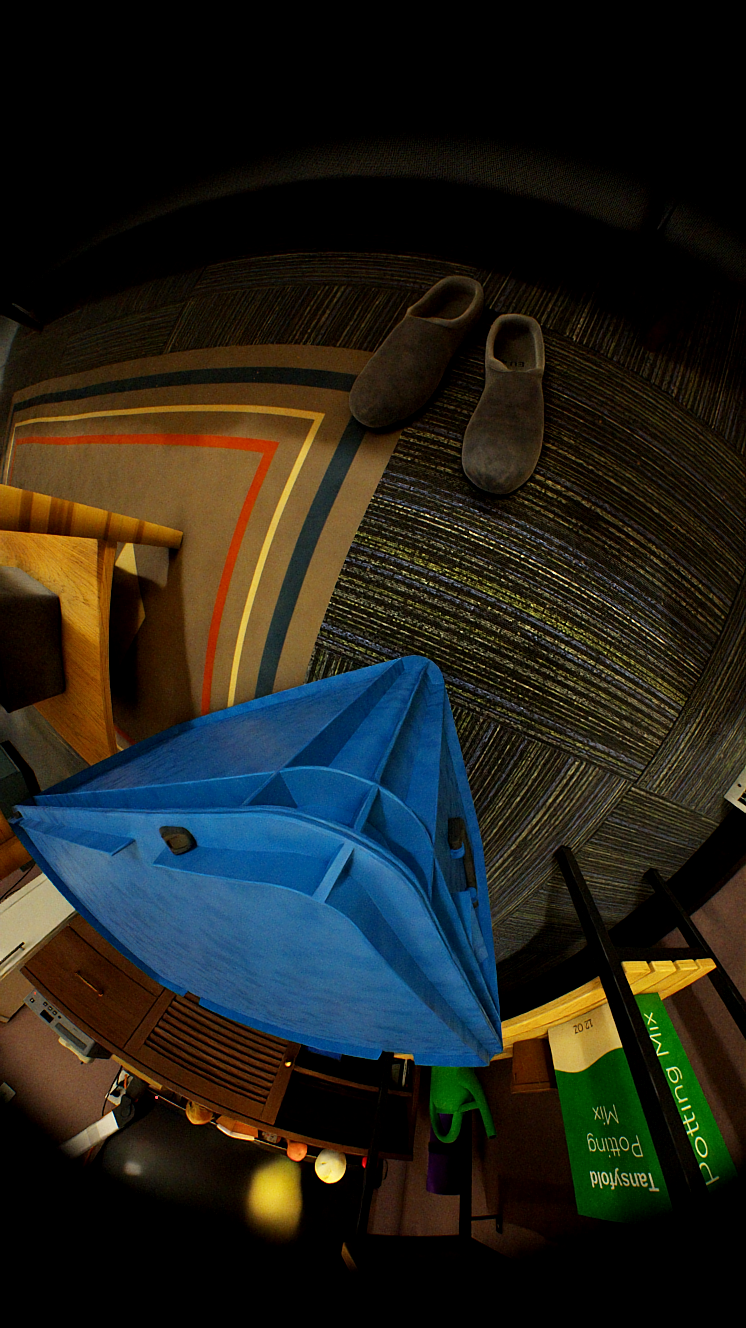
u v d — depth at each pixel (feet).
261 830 0.216
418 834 0.305
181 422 0.907
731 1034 0.532
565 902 1.622
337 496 1.023
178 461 0.984
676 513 0.870
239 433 0.935
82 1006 1.012
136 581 1.220
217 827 0.226
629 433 0.789
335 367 0.811
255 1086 1.256
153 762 0.780
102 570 0.785
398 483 0.994
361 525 1.062
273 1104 1.158
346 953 0.282
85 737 1.127
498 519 1.003
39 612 0.756
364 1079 2.175
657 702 1.144
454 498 0.994
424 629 1.172
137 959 0.749
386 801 0.294
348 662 1.249
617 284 0.487
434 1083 1.164
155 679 1.408
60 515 0.497
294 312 0.693
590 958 1.710
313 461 0.976
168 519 1.092
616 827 1.383
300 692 1.259
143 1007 1.386
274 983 0.392
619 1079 0.493
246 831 0.220
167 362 0.762
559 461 0.888
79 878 0.473
